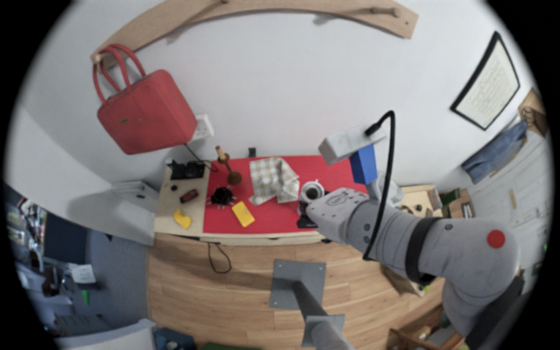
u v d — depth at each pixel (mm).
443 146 555
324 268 1179
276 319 997
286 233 492
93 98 218
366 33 206
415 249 95
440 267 64
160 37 178
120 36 113
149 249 1218
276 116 464
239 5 155
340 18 186
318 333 320
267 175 576
